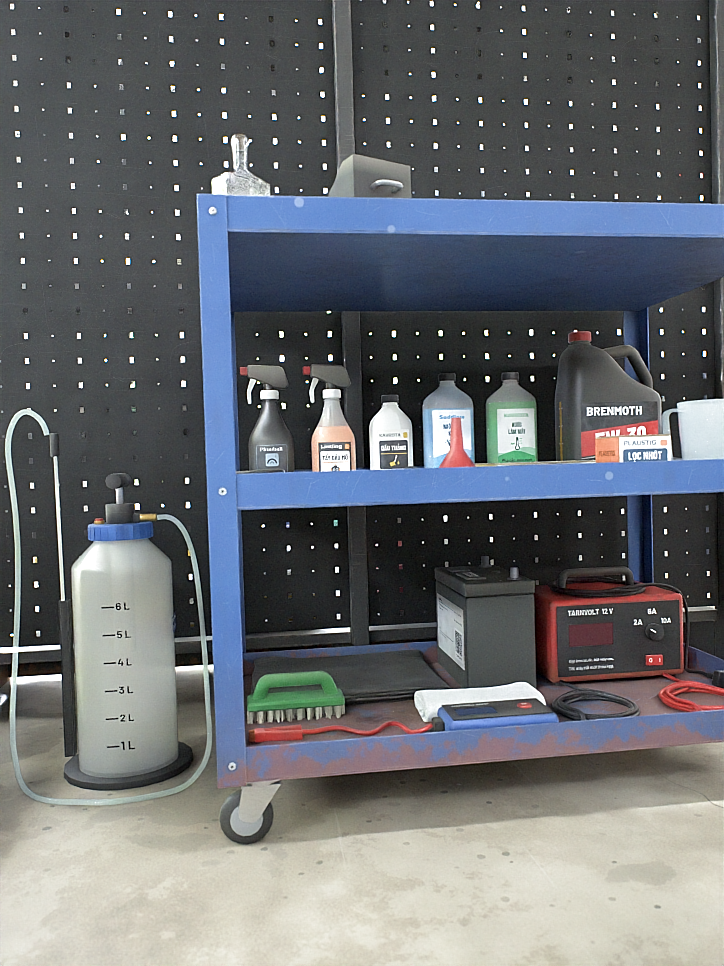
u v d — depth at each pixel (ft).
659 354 5.967
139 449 5.443
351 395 5.549
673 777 4.267
